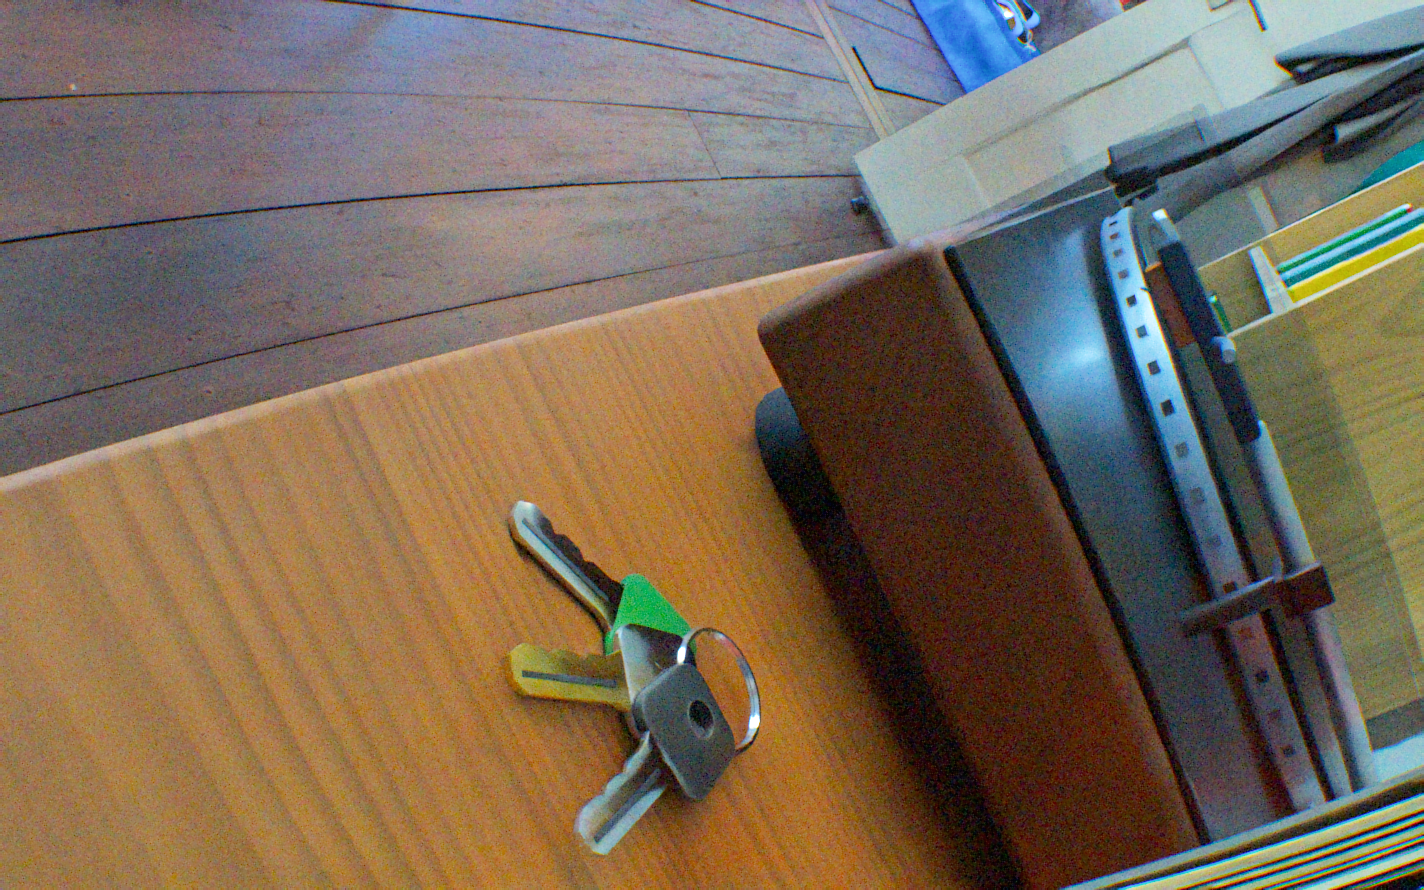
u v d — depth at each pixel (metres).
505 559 0.193
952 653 0.253
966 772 0.310
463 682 0.174
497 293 1.294
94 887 0.110
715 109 2.054
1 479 0.122
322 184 1.116
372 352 1.089
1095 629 0.238
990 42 4.125
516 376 0.216
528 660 0.181
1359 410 0.610
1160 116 2.252
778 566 0.268
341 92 1.195
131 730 0.123
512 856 0.166
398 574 0.172
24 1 0.850
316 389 0.174
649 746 0.193
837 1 3.196
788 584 0.269
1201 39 2.157
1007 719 0.251
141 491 0.138
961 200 2.485
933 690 0.259
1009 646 0.247
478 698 0.175
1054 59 2.309
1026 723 0.249
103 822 0.115
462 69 1.414
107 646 0.125
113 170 0.890
